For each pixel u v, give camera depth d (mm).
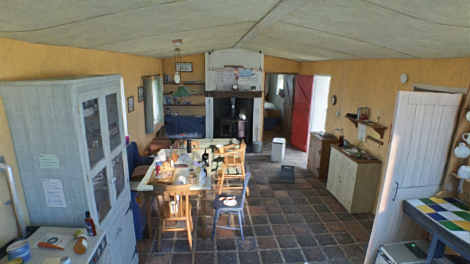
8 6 1074
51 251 1455
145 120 5192
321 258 3009
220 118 7125
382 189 2452
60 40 1881
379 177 3837
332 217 3875
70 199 1700
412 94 2218
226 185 4865
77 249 1439
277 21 2683
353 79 4570
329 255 3057
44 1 1030
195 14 1925
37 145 1587
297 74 7348
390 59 3538
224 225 3637
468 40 1900
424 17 1556
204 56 7017
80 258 1423
